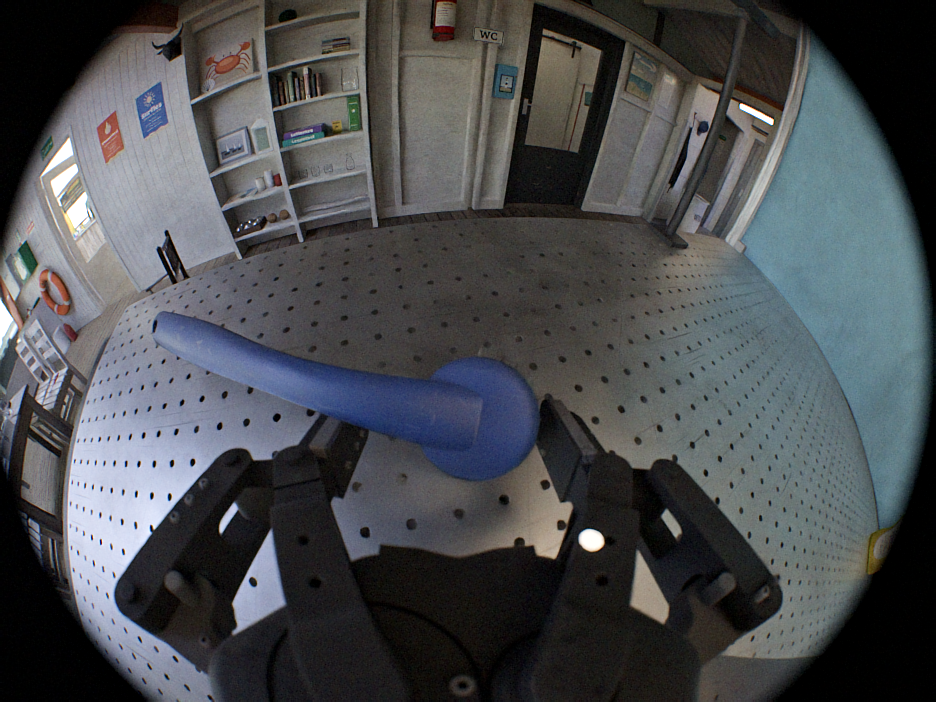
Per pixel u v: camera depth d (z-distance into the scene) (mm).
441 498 129
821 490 93
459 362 86
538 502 129
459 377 84
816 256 232
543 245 286
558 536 117
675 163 2156
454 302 217
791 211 265
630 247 316
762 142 1638
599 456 68
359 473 132
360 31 819
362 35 848
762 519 102
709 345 215
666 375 187
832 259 186
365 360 178
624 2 718
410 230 285
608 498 53
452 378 84
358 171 1635
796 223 264
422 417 79
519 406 81
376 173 1805
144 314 187
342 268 238
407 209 2151
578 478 72
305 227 1965
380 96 1365
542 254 275
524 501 130
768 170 273
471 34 1092
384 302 212
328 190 1824
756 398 176
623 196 2570
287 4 504
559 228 319
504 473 80
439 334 196
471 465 80
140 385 136
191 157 1050
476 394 83
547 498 131
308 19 622
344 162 1691
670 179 2417
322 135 1320
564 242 297
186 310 195
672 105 1638
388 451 142
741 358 209
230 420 138
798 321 306
